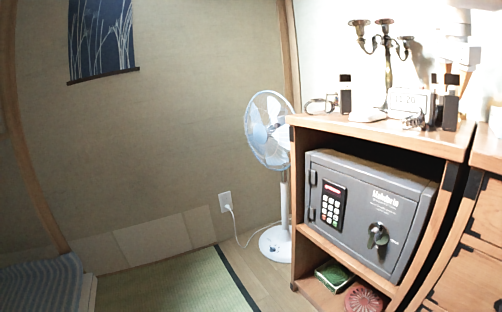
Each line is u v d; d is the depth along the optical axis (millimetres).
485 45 282
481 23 265
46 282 562
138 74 736
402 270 322
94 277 738
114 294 710
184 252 1032
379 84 666
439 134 250
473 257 174
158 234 937
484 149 164
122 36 654
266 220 1271
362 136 345
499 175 143
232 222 1145
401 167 388
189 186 969
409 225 309
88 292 621
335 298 612
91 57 612
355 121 390
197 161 962
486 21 248
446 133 252
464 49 233
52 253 645
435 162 383
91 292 639
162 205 920
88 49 595
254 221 1224
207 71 881
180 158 917
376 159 451
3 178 470
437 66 447
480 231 168
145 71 747
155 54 748
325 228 543
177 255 1007
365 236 415
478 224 172
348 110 477
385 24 438
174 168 913
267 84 1048
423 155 436
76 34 546
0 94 403
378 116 380
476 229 175
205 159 980
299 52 1006
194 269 923
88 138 686
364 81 723
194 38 810
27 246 560
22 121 499
